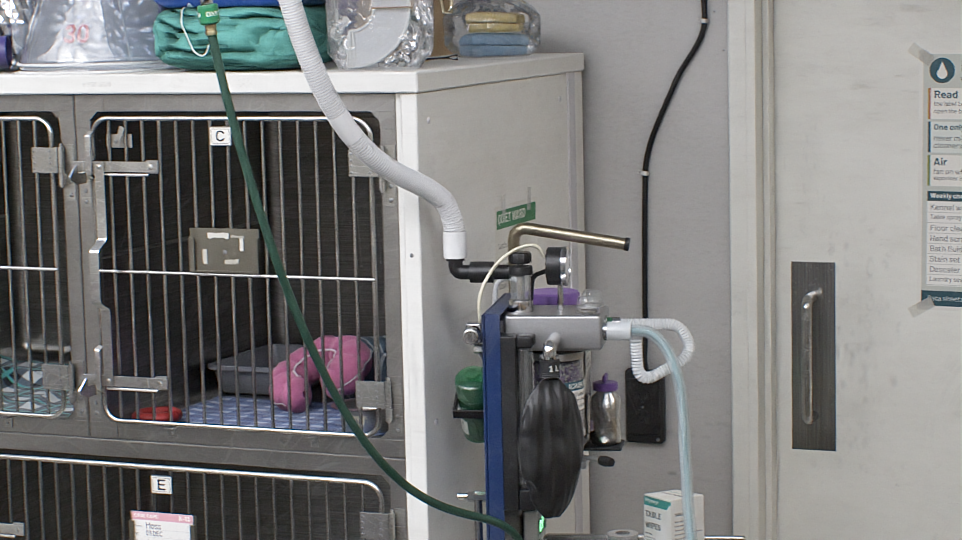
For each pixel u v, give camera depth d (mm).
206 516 4102
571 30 4591
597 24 4568
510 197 4241
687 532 3728
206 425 4076
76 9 4135
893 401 4508
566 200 4511
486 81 4105
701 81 4499
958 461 4473
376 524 3966
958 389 4455
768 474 4586
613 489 4681
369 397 3940
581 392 3877
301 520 4854
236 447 4081
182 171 4453
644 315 4595
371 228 3900
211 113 4551
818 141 4501
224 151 4604
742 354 4525
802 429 4587
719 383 4564
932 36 4388
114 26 4131
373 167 3738
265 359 4735
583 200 4600
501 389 3800
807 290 4546
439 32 4588
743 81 4454
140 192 4312
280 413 4290
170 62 4058
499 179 4189
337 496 4813
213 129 3993
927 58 4396
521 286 3836
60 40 4128
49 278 5023
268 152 4761
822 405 4564
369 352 4311
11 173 5015
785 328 4576
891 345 4496
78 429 4202
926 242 4442
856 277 4506
